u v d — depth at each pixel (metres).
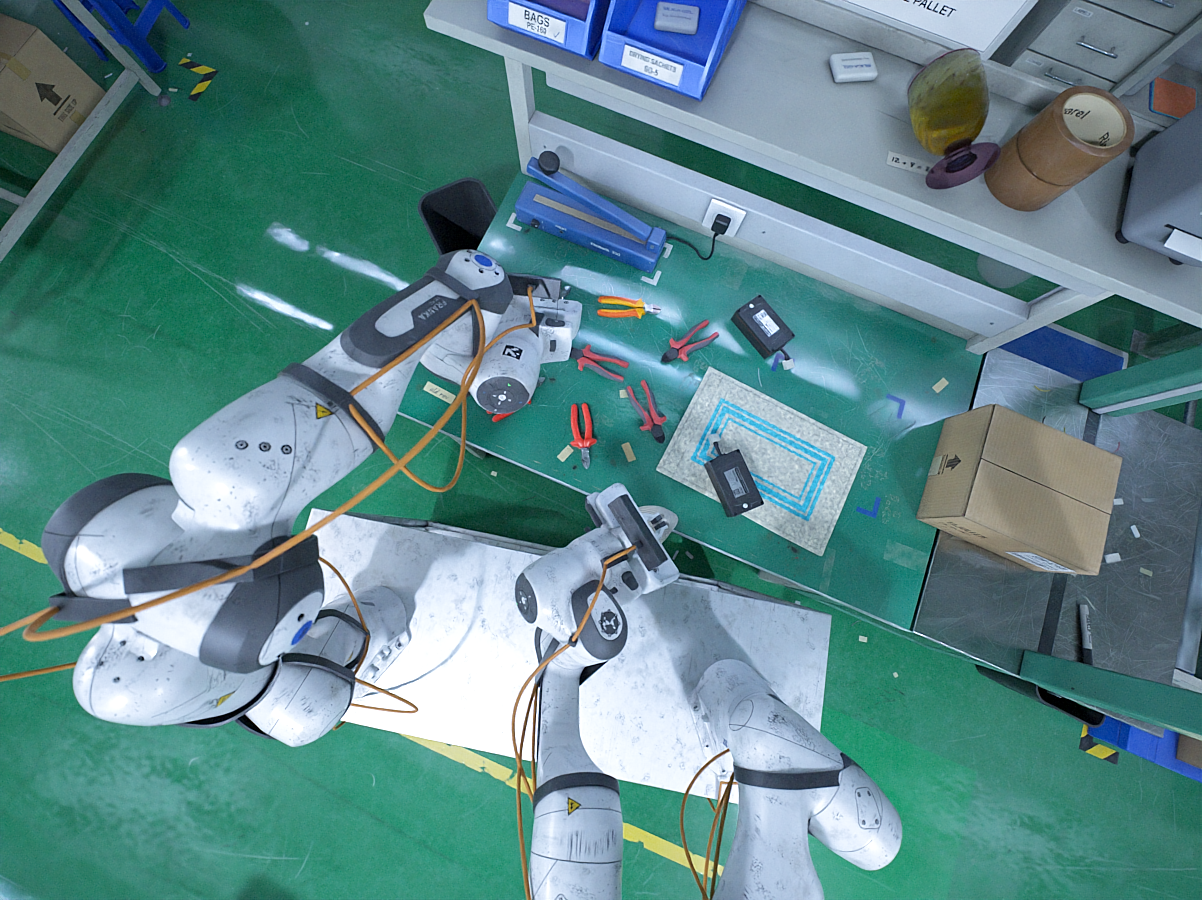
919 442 1.095
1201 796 1.699
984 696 1.746
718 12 0.671
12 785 1.593
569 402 1.088
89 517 0.349
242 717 0.591
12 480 1.791
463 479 1.845
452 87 2.197
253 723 0.601
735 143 0.658
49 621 1.698
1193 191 0.532
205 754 1.632
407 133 2.141
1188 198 0.537
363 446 0.443
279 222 2.035
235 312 1.950
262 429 0.365
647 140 2.172
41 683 1.658
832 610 1.790
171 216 2.026
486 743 0.922
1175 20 1.646
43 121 1.971
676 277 1.158
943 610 1.023
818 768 0.580
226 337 1.928
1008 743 1.717
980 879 1.628
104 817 1.584
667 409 1.092
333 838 1.595
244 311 1.952
